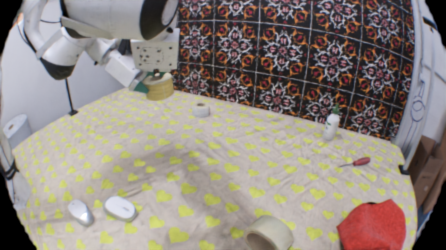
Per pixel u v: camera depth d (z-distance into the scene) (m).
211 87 1.122
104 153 0.634
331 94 0.825
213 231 0.405
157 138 0.751
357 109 0.782
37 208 0.307
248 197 0.506
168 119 0.897
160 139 0.746
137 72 0.471
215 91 1.120
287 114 0.971
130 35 0.217
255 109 1.024
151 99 0.507
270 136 0.791
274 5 0.791
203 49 1.051
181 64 1.158
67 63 0.344
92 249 0.290
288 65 0.876
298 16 0.762
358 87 0.745
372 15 0.581
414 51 0.505
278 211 0.458
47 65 0.307
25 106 0.893
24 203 0.270
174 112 0.965
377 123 0.745
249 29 0.894
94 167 0.558
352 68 0.731
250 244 0.354
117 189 0.491
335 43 0.730
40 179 0.424
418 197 0.801
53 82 1.162
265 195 0.511
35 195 0.348
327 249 0.329
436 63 0.684
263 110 1.016
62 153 0.588
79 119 0.855
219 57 1.027
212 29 0.980
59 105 1.269
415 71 0.520
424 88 0.883
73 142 0.668
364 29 0.632
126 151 0.660
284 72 0.898
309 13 0.733
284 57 0.870
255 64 0.951
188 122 0.878
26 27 0.213
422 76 0.845
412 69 0.547
